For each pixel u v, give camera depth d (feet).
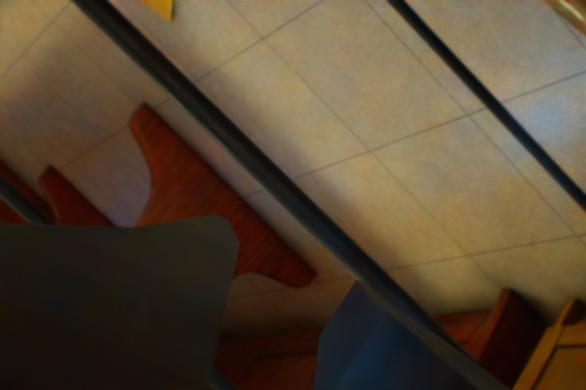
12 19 8.909
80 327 0.175
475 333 7.507
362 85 6.633
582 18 1.401
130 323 0.192
